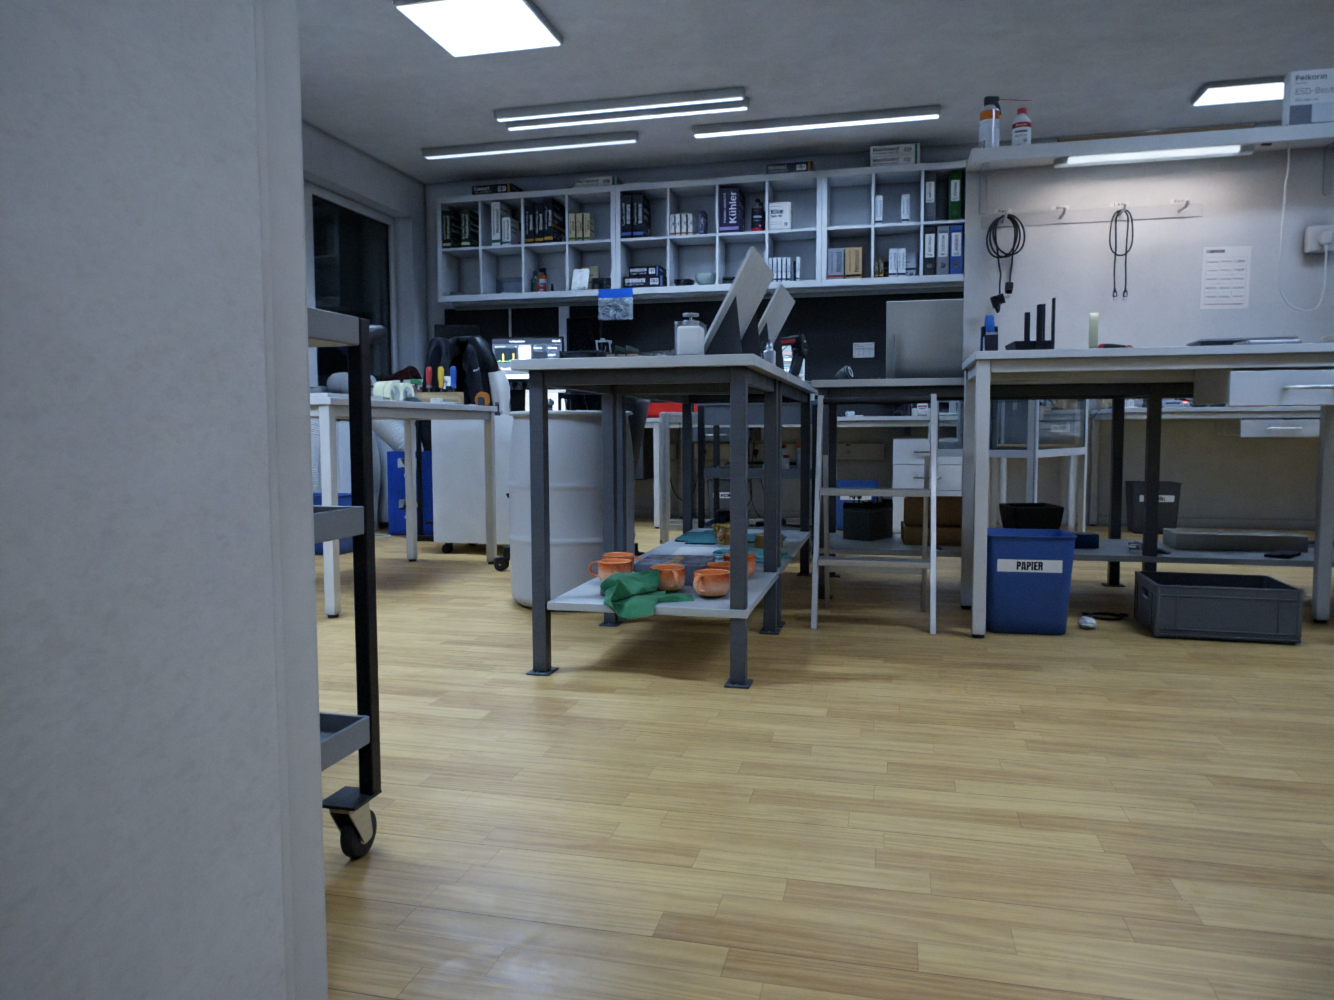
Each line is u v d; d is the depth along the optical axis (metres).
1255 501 6.036
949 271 6.144
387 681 2.446
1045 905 1.284
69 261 0.553
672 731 2.031
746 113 5.677
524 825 1.551
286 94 0.832
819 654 2.718
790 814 1.591
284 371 0.834
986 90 5.308
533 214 6.795
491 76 5.066
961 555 3.397
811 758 1.861
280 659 0.815
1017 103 5.523
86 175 0.564
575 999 1.077
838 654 2.717
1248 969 1.130
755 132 5.870
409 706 2.223
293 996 0.839
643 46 4.678
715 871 1.387
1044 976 1.118
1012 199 3.286
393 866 1.407
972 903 1.290
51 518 0.543
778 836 1.505
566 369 2.436
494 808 1.621
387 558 4.802
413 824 1.557
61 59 0.546
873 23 4.424
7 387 0.515
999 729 2.035
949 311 3.449
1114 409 3.819
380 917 1.260
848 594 3.701
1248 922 1.238
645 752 1.899
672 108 5.506
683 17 4.351
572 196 6.757
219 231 0.679
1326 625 3.085
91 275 0.569
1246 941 1.192
